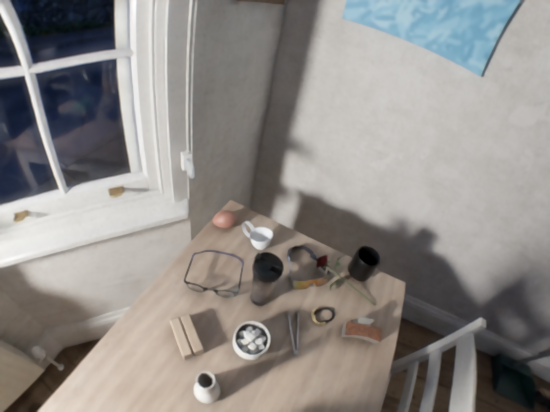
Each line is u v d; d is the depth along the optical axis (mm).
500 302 1171
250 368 594
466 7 606
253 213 977
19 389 772
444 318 1409
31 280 767
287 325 691
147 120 685
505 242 1001
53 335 985
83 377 485
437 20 676
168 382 533
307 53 1002
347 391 576
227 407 517
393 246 1336
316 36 945
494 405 1140
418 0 668
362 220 1339
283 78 1109
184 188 883
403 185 1132
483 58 665
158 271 1102
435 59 790
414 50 810
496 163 863
